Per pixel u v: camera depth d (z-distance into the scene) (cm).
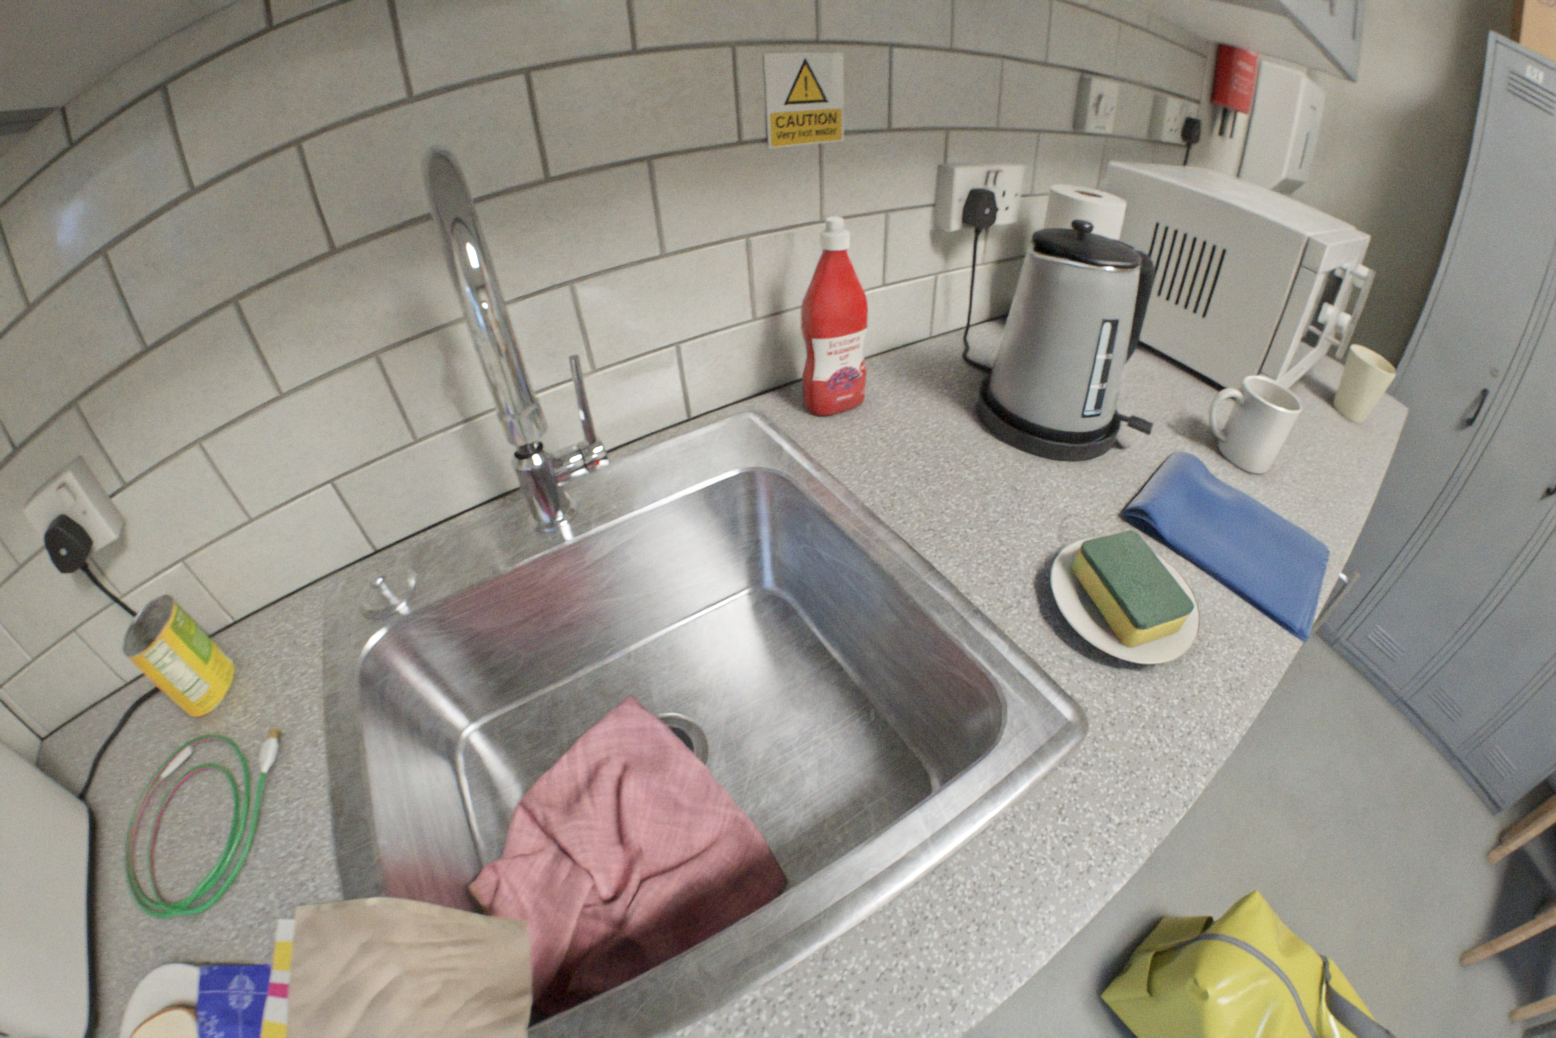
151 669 33.2
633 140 46.0
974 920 29.1
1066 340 52.2
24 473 24.7
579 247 49.8
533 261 48.2
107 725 36.2
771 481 60.8
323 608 48.6
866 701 59.1
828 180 59.1
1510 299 56.9
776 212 58.5
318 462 46.4
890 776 52.9
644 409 65.1
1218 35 62.8
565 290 51.8
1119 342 51.8
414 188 38.3
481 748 56.0
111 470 32.2
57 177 16.2
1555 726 60.2
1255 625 42.0
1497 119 39.1
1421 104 70.1
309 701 40.8
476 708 57.5
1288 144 89.3
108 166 19.7
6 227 14.1
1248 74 78.5
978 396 65.4
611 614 61.2
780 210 58.6
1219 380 69.7
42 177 15.0
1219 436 58.8
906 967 27.5
